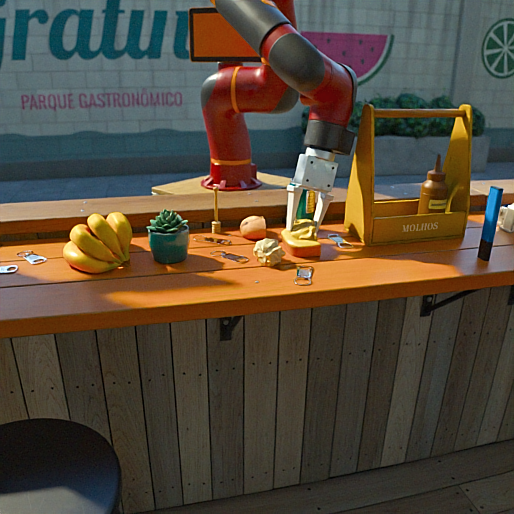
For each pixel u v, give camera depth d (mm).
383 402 1525
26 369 1192
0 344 1153
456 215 1075
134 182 5759
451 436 1670
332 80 905
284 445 1491
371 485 1578
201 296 810
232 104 1403
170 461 1411
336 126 972
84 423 1291
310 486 1576
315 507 1495
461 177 1084
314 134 980
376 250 1023
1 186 5548
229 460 1461
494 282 925
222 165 1550
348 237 1100
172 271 908
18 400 1220
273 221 1204
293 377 1399
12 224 1039
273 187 1600
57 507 648
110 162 6008
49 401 1241
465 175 1071
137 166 6105
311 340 1364
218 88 1389
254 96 1366
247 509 1487
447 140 6273
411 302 1402
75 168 5933
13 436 774
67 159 5876
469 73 6618
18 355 1174
